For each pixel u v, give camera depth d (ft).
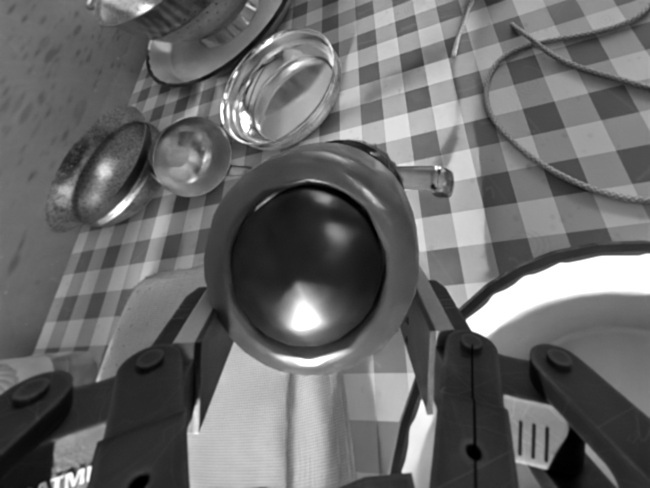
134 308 0.987
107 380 0.242
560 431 0.234
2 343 1.299
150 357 0.238
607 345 0.645
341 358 0.290
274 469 0.719
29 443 0.191
